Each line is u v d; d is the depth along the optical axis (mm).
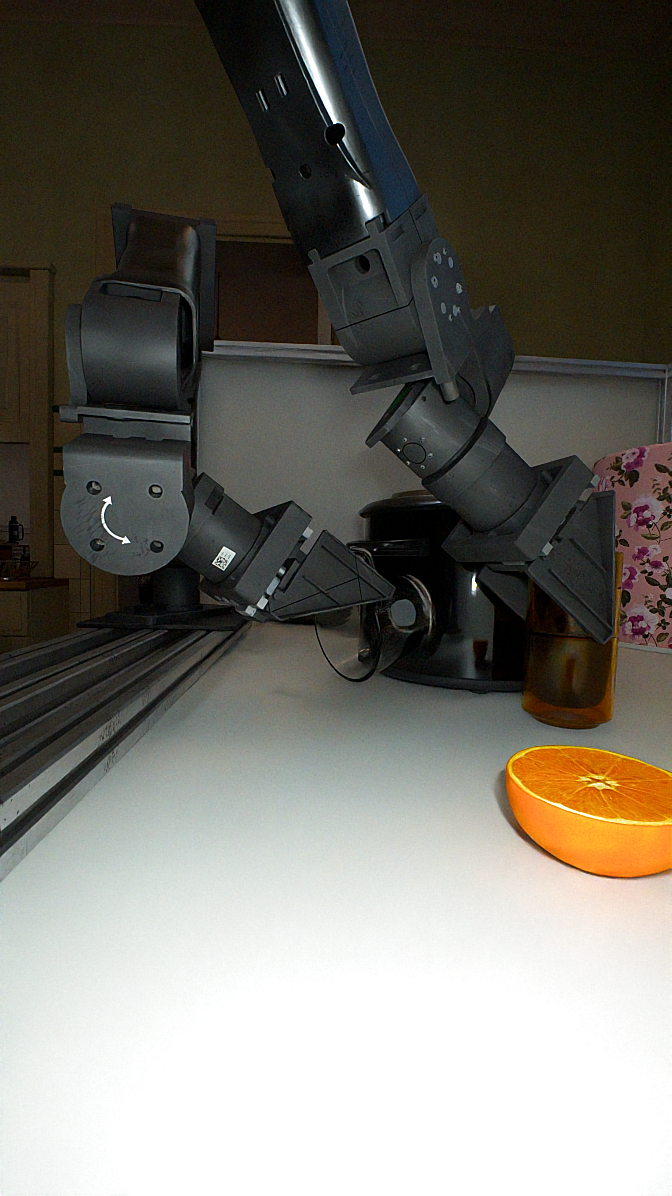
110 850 200
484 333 339
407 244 261
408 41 2174
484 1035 124
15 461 5479
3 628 1941
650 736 356
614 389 1126
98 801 240
